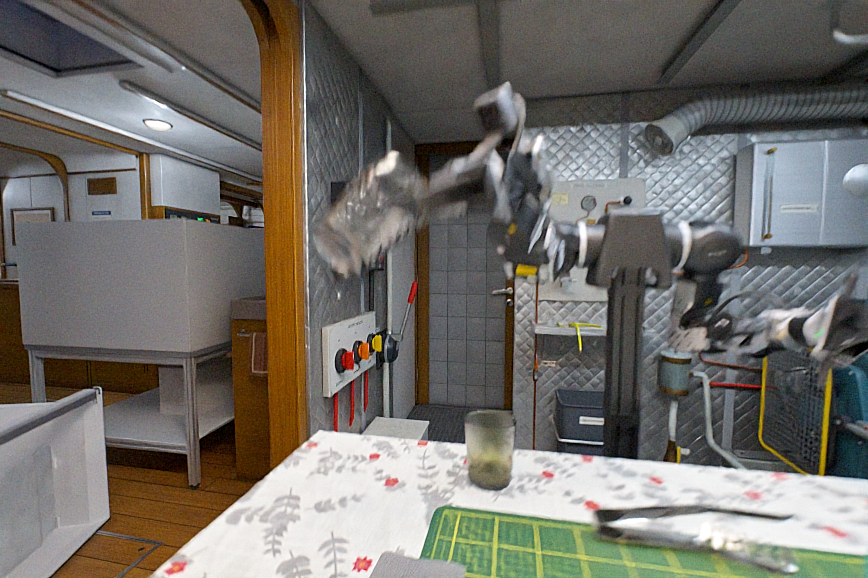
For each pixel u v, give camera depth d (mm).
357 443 715
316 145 1380
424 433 1872
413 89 1999
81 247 1884
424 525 490
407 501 540
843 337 519
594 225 809
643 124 2008
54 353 1973
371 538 466
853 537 463
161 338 1841
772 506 526
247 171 3768
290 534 472
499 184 353
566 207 2091
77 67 1841
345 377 1586
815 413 1495
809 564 419
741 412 2004
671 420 1939
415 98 2107
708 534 457
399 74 1840
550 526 484
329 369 1444
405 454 674
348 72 1642
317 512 515
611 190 2042
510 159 458
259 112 2222
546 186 512
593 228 801
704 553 437
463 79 1889
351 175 1691
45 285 1934
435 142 2869
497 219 517
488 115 461
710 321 772
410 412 2891
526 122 2120
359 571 415
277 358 1317
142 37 1478
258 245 2341
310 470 620
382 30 1492
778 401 1967
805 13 1366
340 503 534
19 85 1932
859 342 515
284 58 1244
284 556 436
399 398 2595
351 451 684
